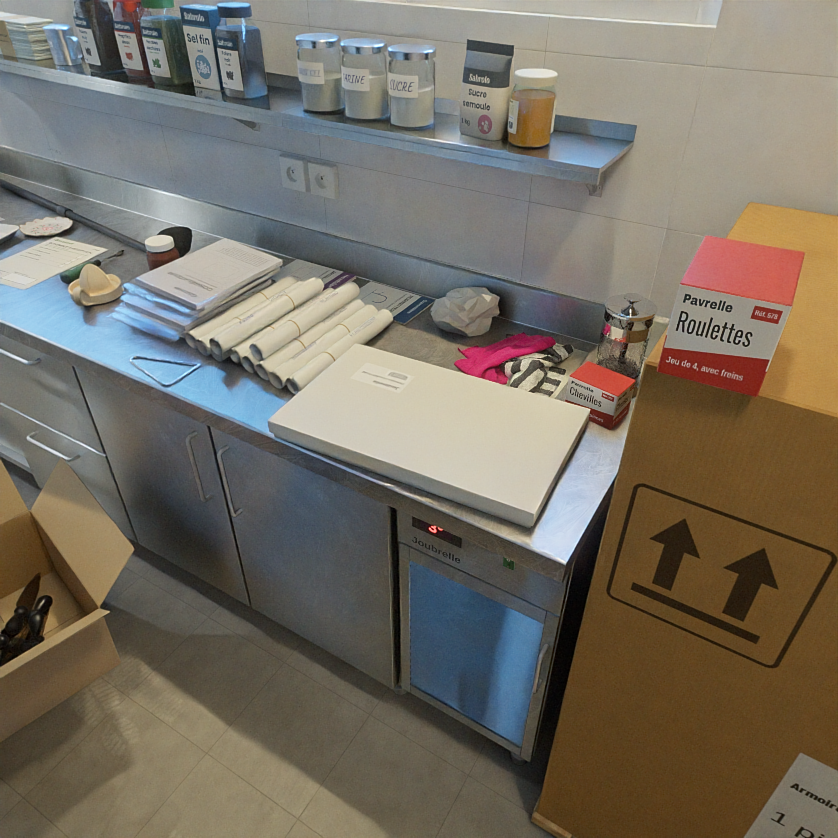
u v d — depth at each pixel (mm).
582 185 1467
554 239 1566
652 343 1551
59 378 1780
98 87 1811
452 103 1519
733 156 1290
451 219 1682
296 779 1700
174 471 1717
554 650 1339
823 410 744
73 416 1858
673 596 998
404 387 1407
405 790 1679
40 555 2051
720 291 718
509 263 1661
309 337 1577
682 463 870
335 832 1606
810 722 987
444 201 1666
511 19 1371
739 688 1025
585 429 1367
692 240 1407
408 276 1822
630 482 929
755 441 802
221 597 2137
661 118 1320
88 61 1842
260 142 1877
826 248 1085
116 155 2224
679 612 1008
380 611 1542
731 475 842
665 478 896
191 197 2133
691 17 1232
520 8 1371
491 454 1237
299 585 1685
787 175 1261
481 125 1362
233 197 2043
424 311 1760
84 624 1588
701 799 1215
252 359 1499
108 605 2114
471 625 1418
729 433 814
